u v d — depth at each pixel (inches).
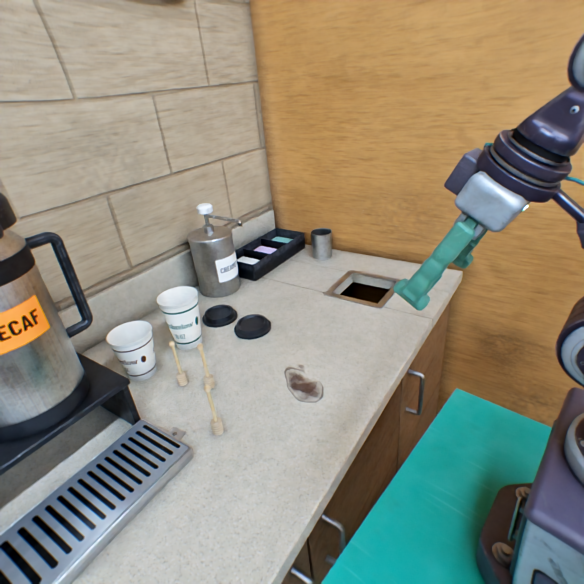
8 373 21.61
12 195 31.65
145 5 37.47
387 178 48.02
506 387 52.04
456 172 14.27
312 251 55.91
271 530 22.23
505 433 27.32
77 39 33.39
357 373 32.85
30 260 22.02
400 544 21.59
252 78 50.76
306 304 43.21
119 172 38.53
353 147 48.63
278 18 46.66
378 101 44.63
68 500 23.89
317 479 24.73
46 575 20.74
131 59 37.25
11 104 30.62
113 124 37.06
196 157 45.91
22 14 30.64
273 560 20.88
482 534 20.09
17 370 21.82
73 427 30.14
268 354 35.97
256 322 39.73
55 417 24.06
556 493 14.82
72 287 26.10
